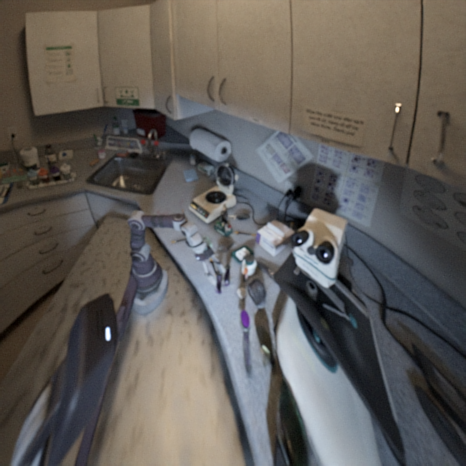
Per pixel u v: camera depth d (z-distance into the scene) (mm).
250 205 1034
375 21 389
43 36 1313
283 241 687
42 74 1320
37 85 1300
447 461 409
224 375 473
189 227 540
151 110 1951
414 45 319
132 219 580
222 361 486
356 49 436
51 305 597
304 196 876
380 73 388
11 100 1395
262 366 430
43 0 1517
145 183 1556
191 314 556
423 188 493
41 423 267
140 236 588
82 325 306
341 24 462
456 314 491
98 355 289
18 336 998
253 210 990
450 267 488
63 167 1246
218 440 433
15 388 506
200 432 437
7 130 1366
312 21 529
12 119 1396
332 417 382
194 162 1498
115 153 1688
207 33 921
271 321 479
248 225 888
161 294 588
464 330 491
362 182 645
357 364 356
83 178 1295
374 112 400
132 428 446
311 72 544
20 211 959
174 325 536
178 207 1062
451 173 289
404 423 418
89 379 275
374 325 489
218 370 477
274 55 645
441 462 407
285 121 624
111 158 1603
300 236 369
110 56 1527
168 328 532
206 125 1547
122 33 1492
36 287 1014
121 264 734
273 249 675
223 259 691
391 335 476
